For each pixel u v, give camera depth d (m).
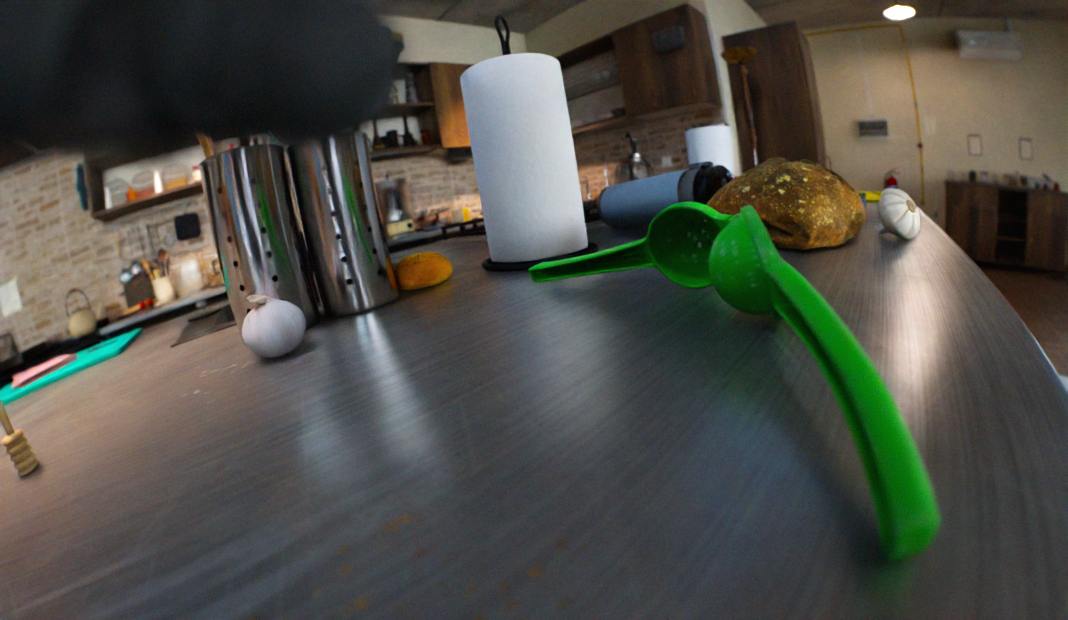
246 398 0.187
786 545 0.064
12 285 0.994
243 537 0.085
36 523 0.062
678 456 0.103
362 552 0.082
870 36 2.728
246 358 0.266
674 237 0.270
